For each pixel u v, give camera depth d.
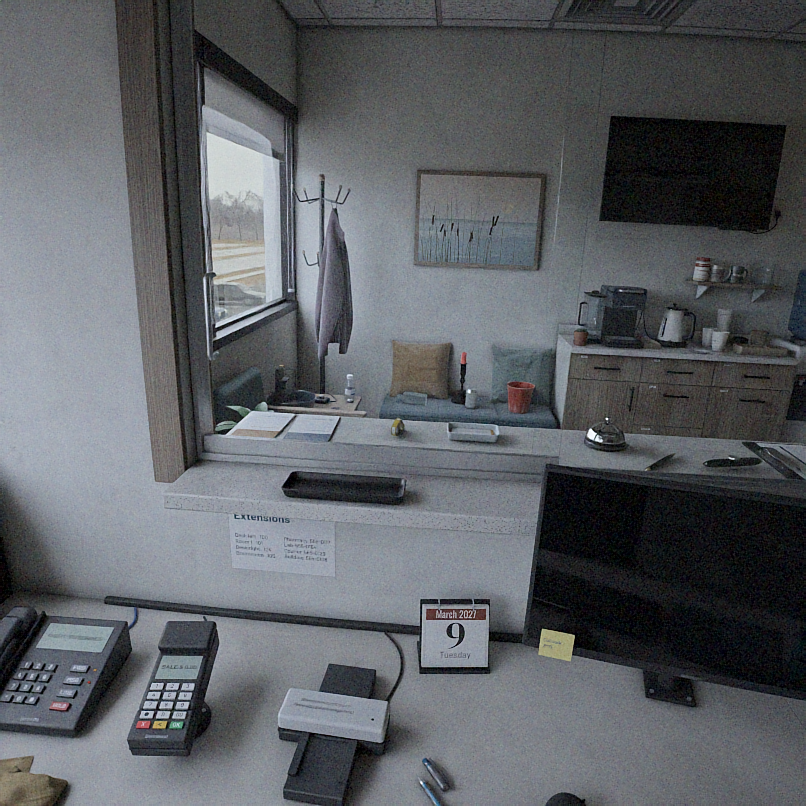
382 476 1.031
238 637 1.062
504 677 0.988
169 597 1.134
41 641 0.943
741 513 0.749
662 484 0.771
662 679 0.959
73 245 0.941
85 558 1.125
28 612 0.957
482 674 0.994
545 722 0.895
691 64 3.089
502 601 1.067
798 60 3.028
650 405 3.235
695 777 0.800
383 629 1.090
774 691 0.803
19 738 0.820
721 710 0.921
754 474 1.090
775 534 0.743
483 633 0.999
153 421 1.007
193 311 0.998
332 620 1.102
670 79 3.122
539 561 0.855
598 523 0.812
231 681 0.957
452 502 0.942
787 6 2.555
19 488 1.092
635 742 0.860
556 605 0.867
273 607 1.118
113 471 1.061
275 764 0.807
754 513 0.744
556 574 0.853
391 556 1.060
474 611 0.999
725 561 0.773
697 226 3.336
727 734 0.873
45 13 0.837
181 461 1.025
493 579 1.055
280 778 0.786
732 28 2.919
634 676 0.995
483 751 0.841
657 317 3.512
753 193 3.136
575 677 0.991
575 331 3.213
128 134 0.868
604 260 3.443
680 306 3.480
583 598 0.851
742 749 0.846
